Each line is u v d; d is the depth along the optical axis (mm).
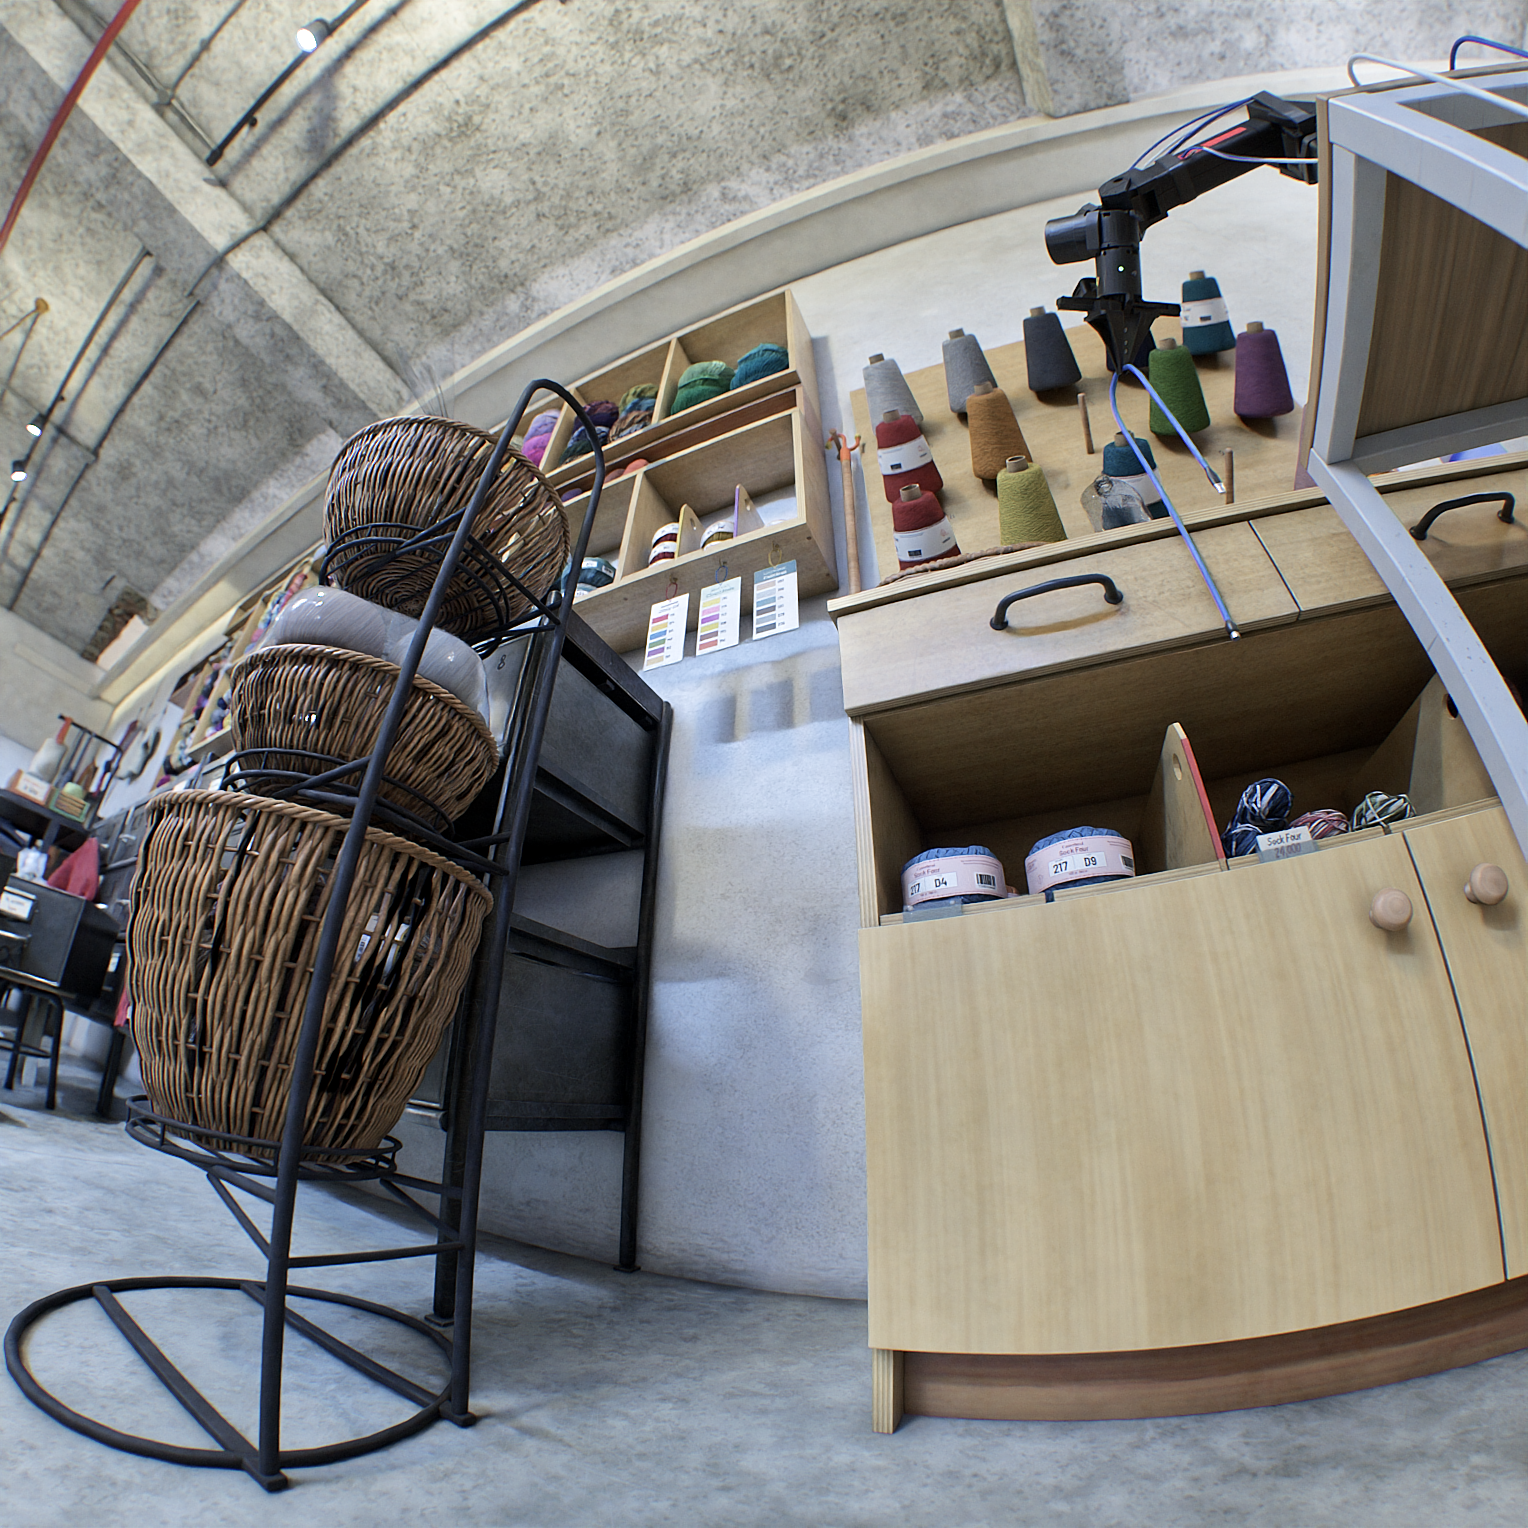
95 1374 237
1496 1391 184
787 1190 829
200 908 395
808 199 1927
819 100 1815
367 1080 453
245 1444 230
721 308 2367
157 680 4261
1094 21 1267
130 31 1109
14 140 1251
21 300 1897
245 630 2316
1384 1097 327
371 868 478
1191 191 555
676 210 2215
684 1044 1005
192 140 1582
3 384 2242
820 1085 888
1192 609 573
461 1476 274
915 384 1532
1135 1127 404
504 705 967
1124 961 466
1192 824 556
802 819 1115
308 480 3325
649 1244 859
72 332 2153
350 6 1265
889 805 753
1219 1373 319
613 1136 973
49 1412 174
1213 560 585
